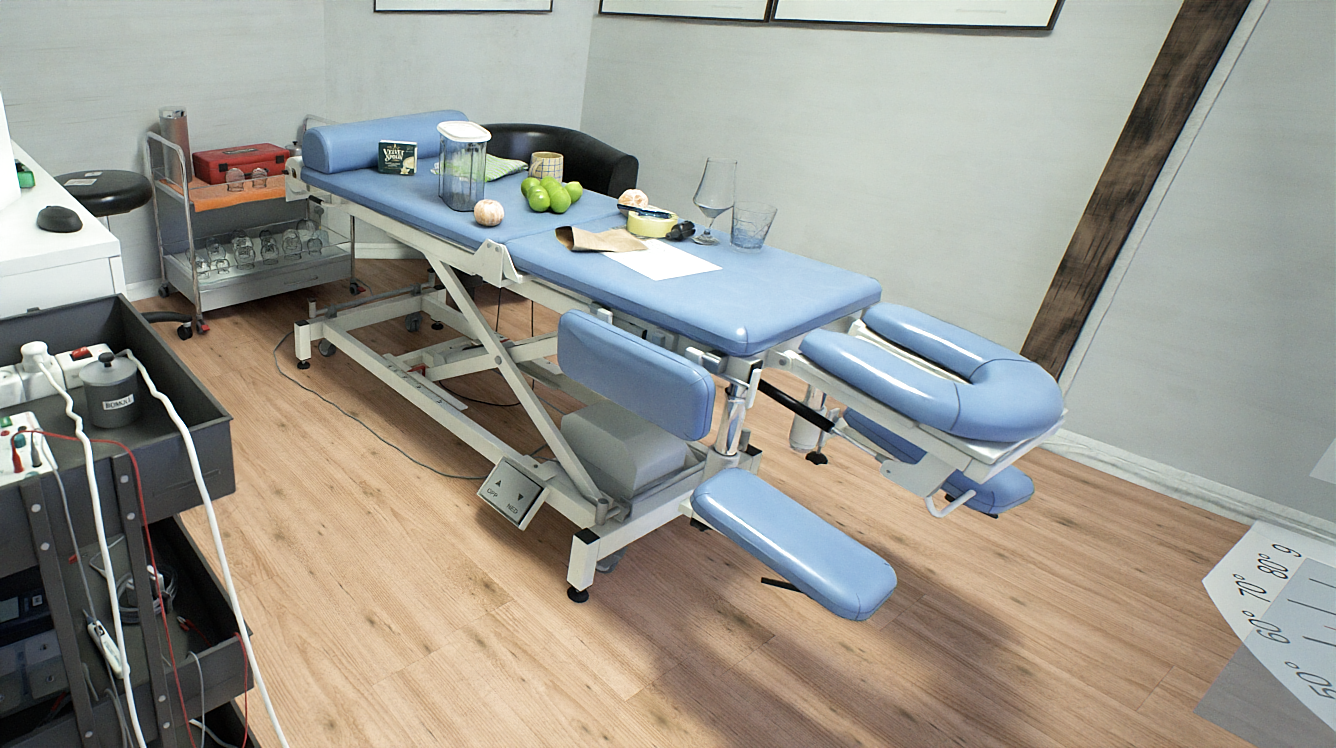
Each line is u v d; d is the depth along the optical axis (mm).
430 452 2153
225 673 1013
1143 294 1952
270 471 2072
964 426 1094
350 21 3178
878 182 2379
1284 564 1772
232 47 3011
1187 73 1787
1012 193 2113
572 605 1632
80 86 2759
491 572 1723
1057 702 1433
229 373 2575
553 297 1623
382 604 1636
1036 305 2127
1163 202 1888
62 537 803
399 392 2243
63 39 2673
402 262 3544
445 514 1907
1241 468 1895
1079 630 1585
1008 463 1132
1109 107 1925
